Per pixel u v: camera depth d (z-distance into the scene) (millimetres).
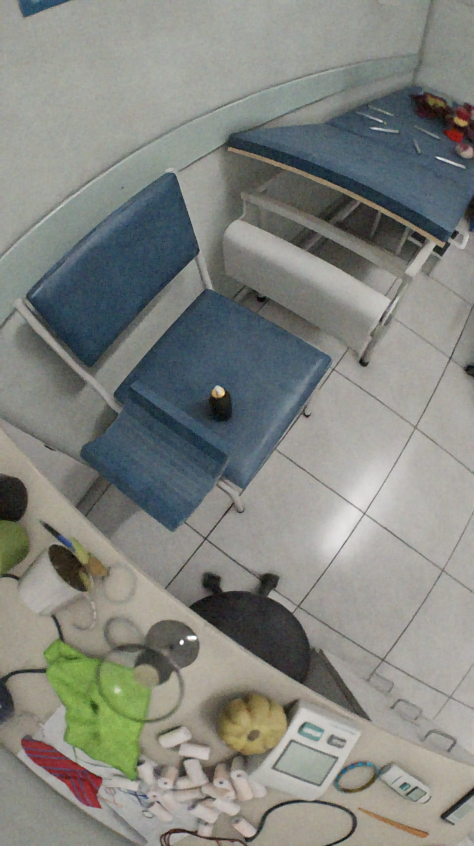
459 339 1452
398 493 1261
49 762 378
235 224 937
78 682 427
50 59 283
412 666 1054
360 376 1405
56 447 1038
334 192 1563
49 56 277
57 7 198
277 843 323
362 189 652
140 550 1232
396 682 1038
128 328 1009
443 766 358
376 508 1249
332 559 1202
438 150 932
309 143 734
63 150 456
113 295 684
